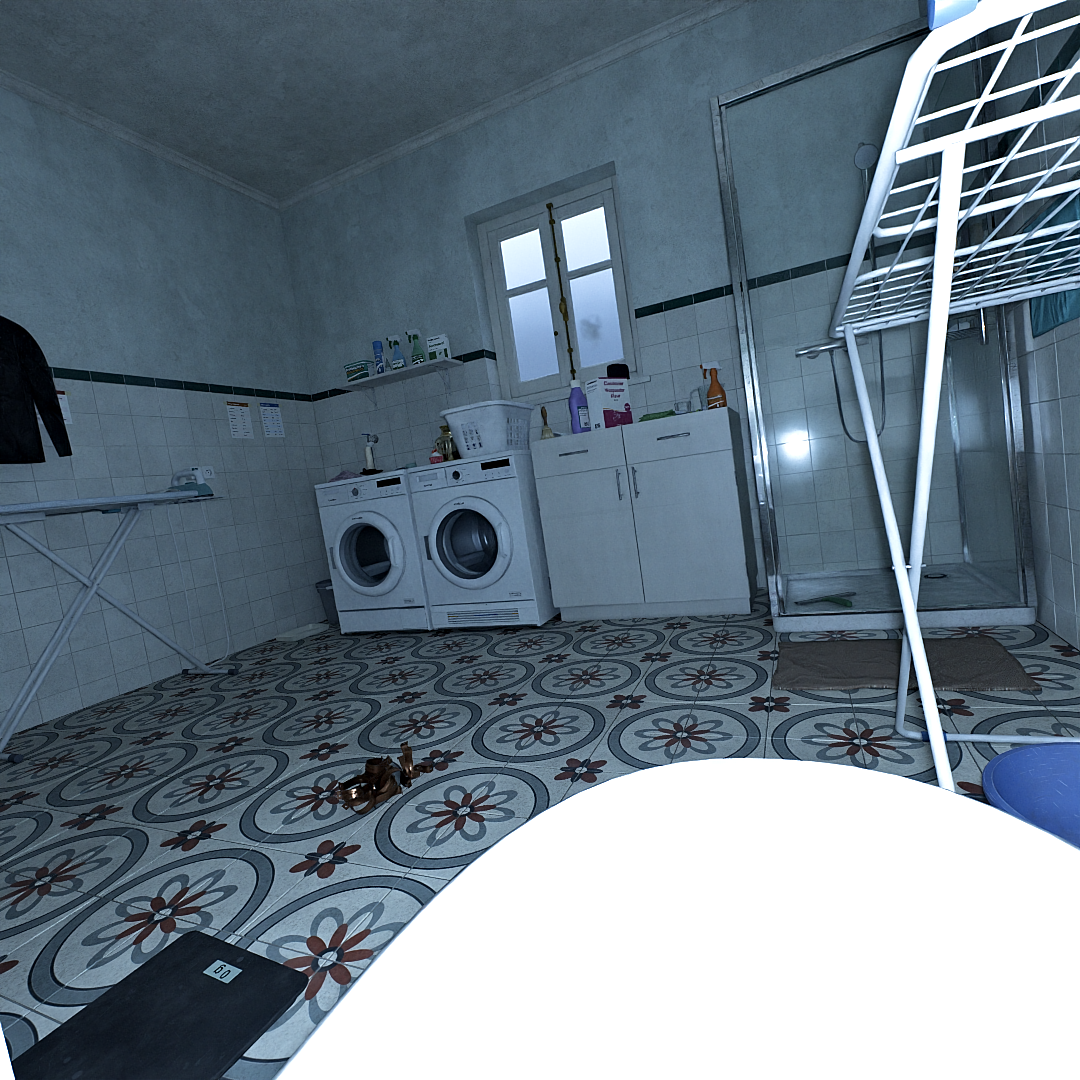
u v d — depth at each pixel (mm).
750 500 2878
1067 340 1461
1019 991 211
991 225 1748
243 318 3454
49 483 2467
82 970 927
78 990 886
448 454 2989
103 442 2681
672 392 2958
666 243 2876
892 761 1191
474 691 1995
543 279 3306
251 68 2618
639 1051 210
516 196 3148
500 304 3419
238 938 952
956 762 1153
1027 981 214
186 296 3132
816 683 1617
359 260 3598
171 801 1488
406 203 3417
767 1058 201
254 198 3603
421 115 3118
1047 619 1785
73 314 2616
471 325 3354
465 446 2781
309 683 2383
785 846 308
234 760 1697
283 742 1783
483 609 2803
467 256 3307
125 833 1357
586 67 2901
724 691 1680
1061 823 912
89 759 1873
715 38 2673
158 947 957
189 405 3086
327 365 3801
